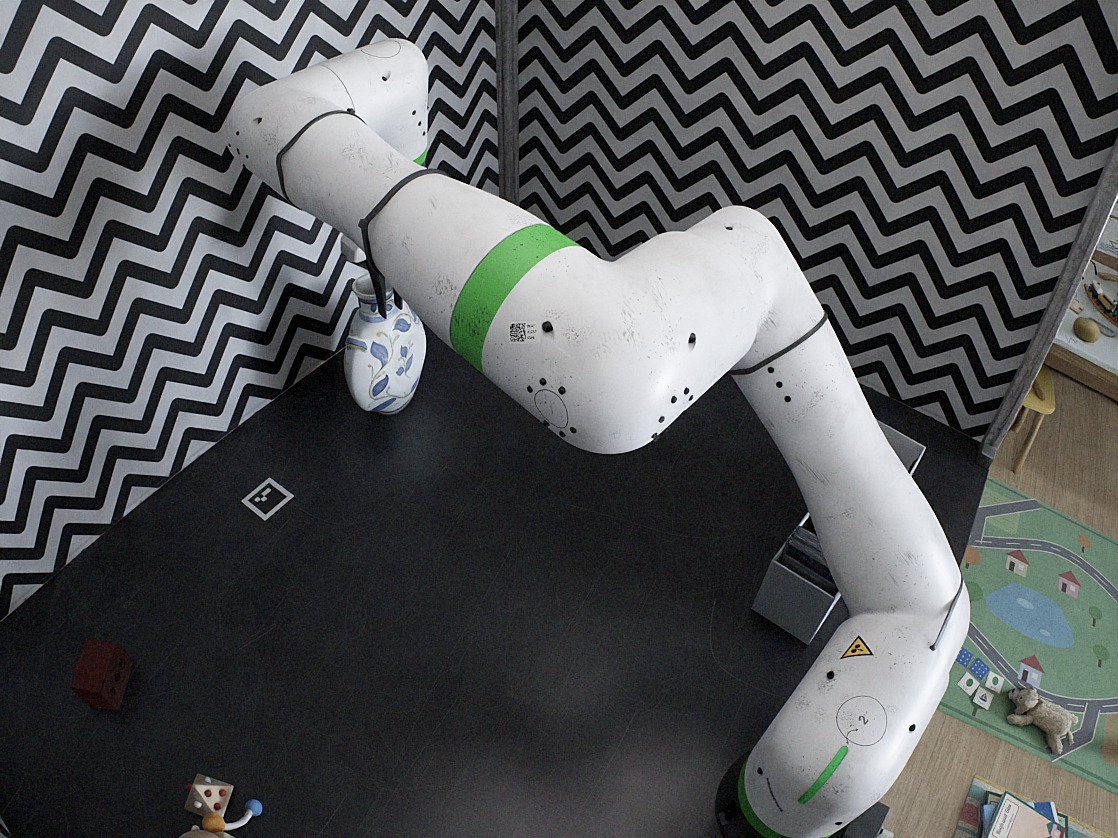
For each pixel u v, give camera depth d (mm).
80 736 753
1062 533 2082
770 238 608
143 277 882
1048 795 1469
